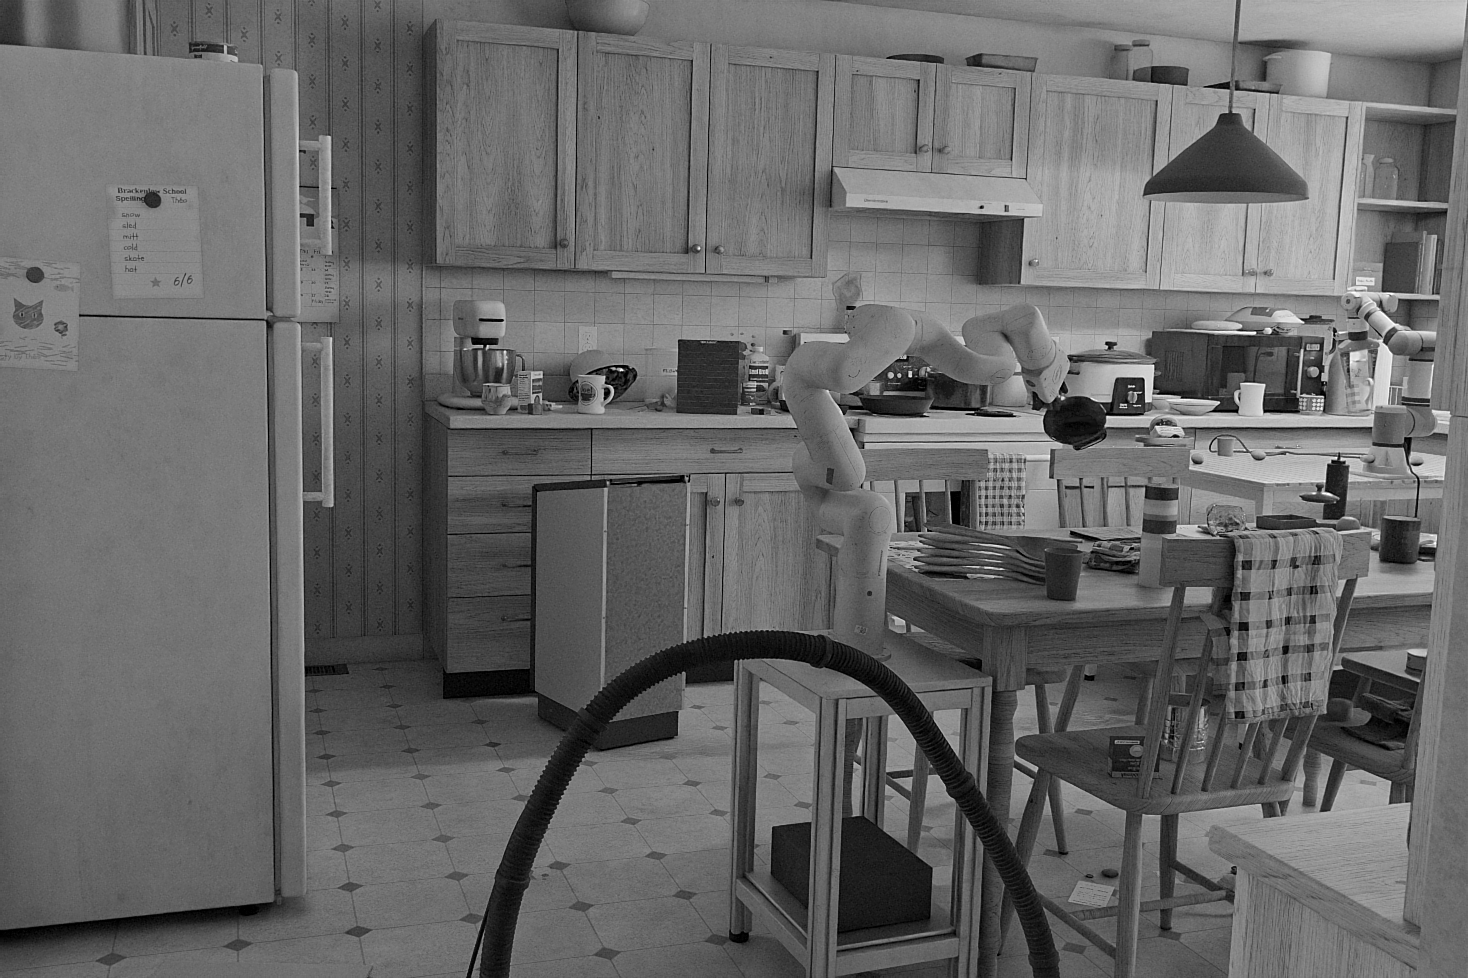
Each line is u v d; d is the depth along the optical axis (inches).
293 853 115.44
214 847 113.35
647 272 193.10
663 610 162.29
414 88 188.41
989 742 103.94
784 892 109.36
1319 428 214.40
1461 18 204.34
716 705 180.18
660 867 128.41
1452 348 38.39
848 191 191.53
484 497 174.90
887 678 63.57
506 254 182.75
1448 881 26.95
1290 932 44.61
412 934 113.59
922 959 102.41
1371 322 175.01
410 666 194.56
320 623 193.69
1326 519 146.40
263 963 107.49
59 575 107.02
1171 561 91.87
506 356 181.24
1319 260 224.06
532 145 182.29
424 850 130.72
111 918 111.58
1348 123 222.01
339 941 112.00
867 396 198.32
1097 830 140.73
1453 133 236.08
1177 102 211.65
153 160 105.33
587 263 186.29
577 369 195.96
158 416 107.78
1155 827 142.01
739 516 186.06
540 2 192.19
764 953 112.09
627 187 186.98
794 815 142.39
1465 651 26.49
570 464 177.84
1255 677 92.68
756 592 188.61
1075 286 211.10
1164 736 105.81
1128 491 152.68
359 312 189.94
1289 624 94.19
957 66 199.48
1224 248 218.07
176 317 110.50
